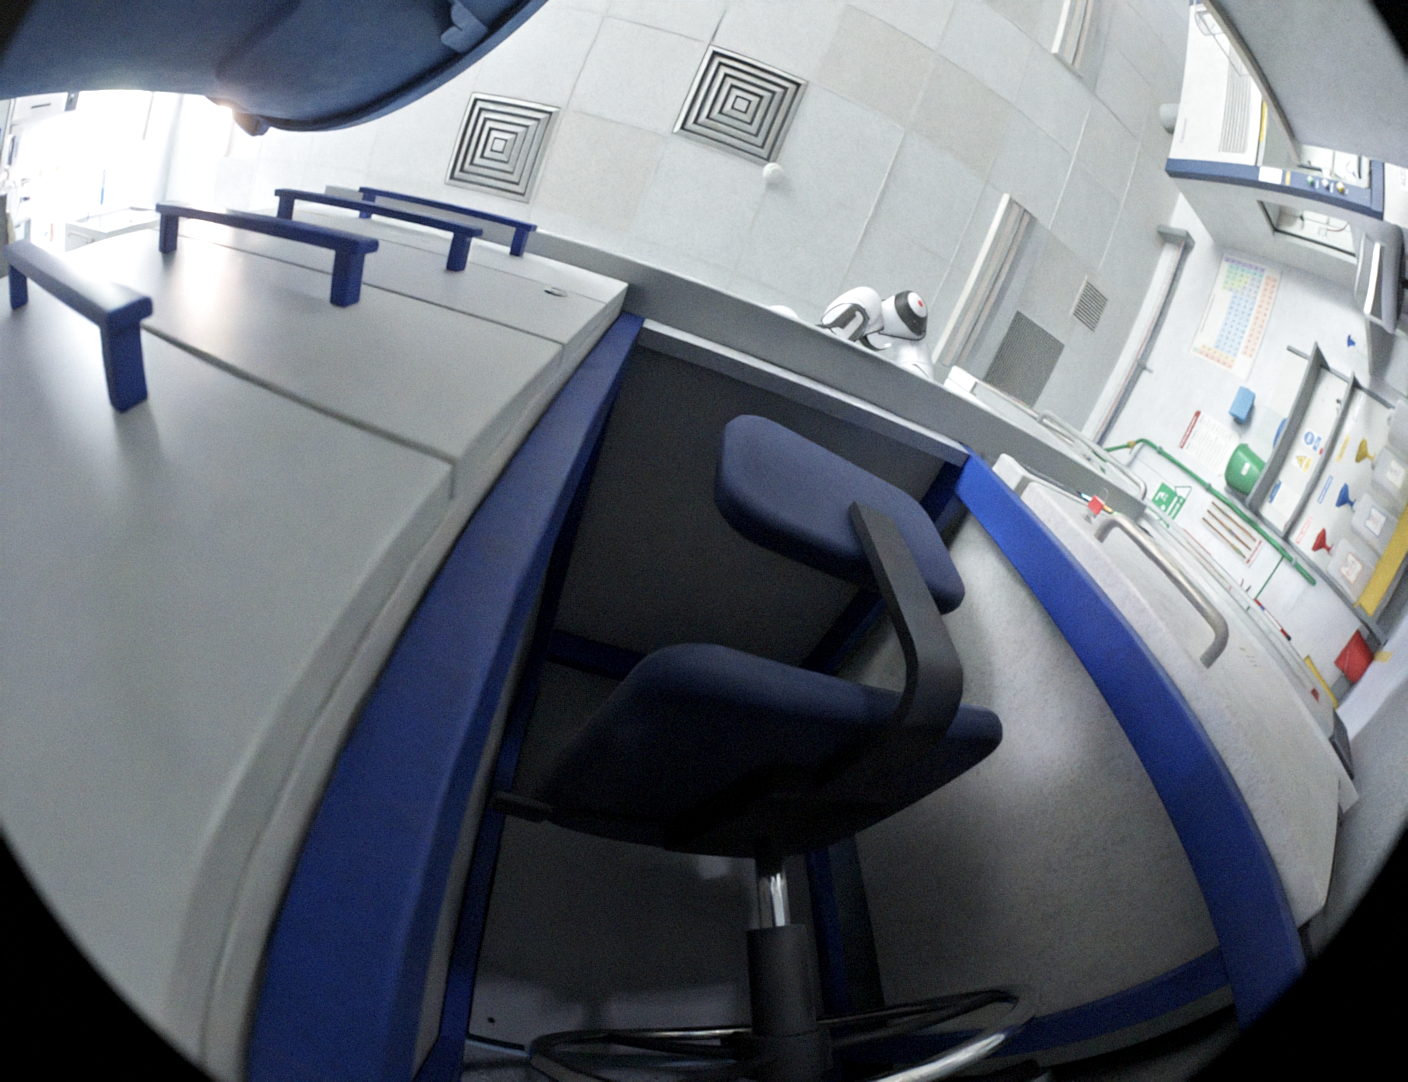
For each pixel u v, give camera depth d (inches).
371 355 6.90
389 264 11.86
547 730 25.62
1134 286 93.28
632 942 14.81
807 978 7.52
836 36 71.48
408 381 6.69
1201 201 57.74
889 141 82.39
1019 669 17.60
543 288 15.00
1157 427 86.22
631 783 12.55
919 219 90.16
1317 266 31.31
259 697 2.03
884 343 45.25
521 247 18.47
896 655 27.19
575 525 24.93
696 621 31.84
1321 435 34.48
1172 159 57.50
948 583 17.67
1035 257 92.41
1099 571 15.24
